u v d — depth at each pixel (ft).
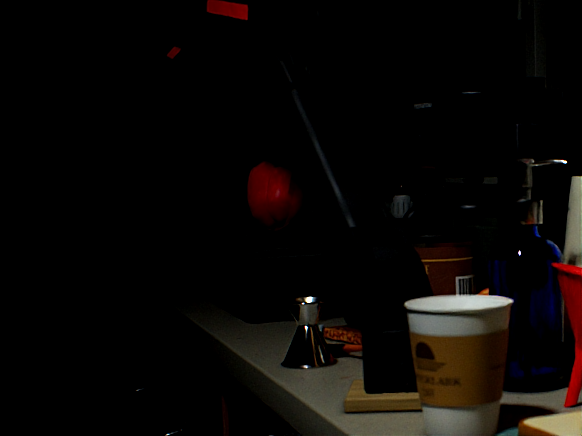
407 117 4.985
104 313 9.263
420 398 2.912
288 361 3.973
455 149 4.801
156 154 9.324
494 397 2.884
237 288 7.520
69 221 9.070
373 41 8.425
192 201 8.700
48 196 8.981
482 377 2.839
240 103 4.421
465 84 8.416
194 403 5.850
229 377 4.920
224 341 4.602
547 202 4.982
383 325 3.240
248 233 8.733
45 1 8.831
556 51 6.970
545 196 4.993
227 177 4.515
